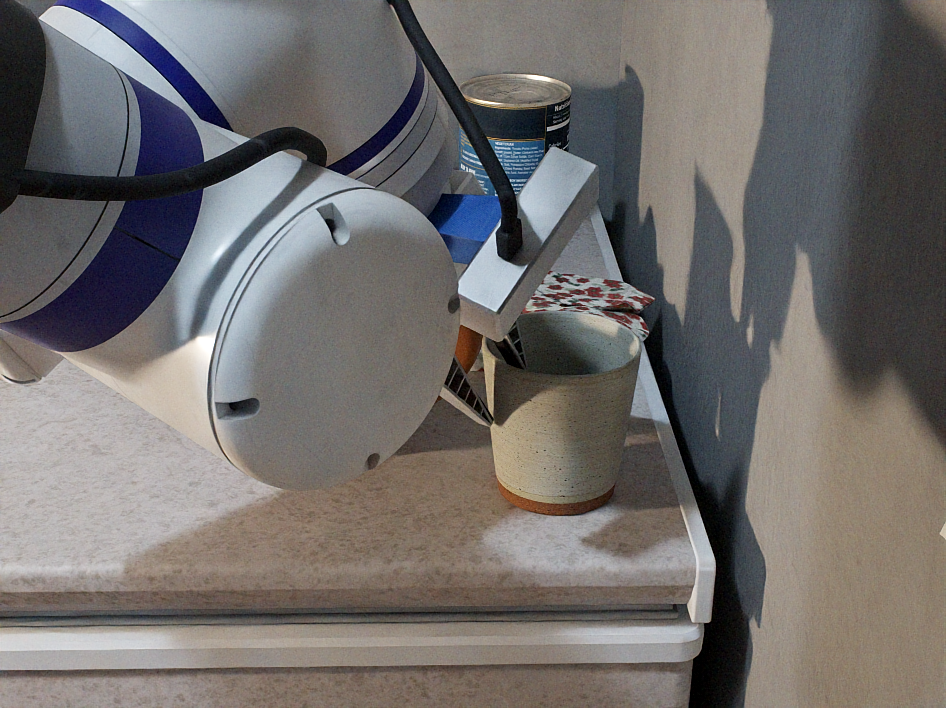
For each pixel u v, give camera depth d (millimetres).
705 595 797
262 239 446
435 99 678
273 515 826
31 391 957
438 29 1328
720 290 912
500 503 841
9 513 825
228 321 442
